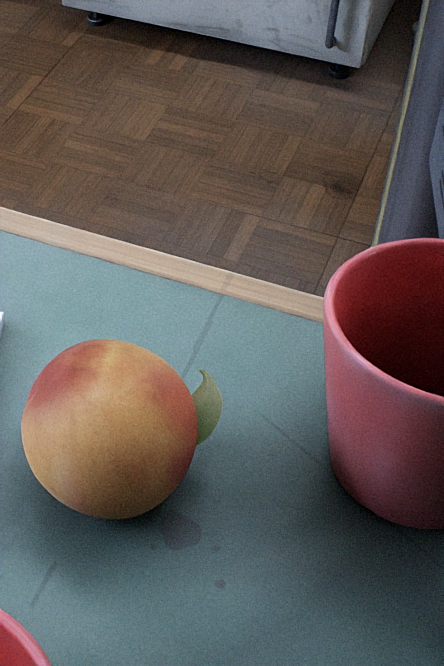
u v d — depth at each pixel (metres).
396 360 0.561
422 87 0.932
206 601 0.498
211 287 0.652
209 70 2.274
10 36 2.396
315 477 0.547
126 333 0.626
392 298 0.542
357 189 1.968
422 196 0.979
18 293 0.653
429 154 0.953
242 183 1.990
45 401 0.507
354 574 0.505
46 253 0.679
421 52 0.930
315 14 2.125
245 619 0.490
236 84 2.232
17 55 2.336
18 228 0.697
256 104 2.177
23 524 0.532
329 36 2.095
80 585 0.506
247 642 0.482
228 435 0.569
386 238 1.034
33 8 2.485
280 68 2.273
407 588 0.499
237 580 0.505
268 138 2.090
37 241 0.690
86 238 0.688
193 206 1.944
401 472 0.493
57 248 0.682
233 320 0.631
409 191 0.986
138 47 2.348
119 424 0.489
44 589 0.505
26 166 2.044
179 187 1.986
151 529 0.528
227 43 2.352
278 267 1.820
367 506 0.527
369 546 0.516
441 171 0.878
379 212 1.075
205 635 0.485
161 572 0.510
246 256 1.842
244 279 0.656
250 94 2.204
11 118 2.162
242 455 0.559
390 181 1.025
